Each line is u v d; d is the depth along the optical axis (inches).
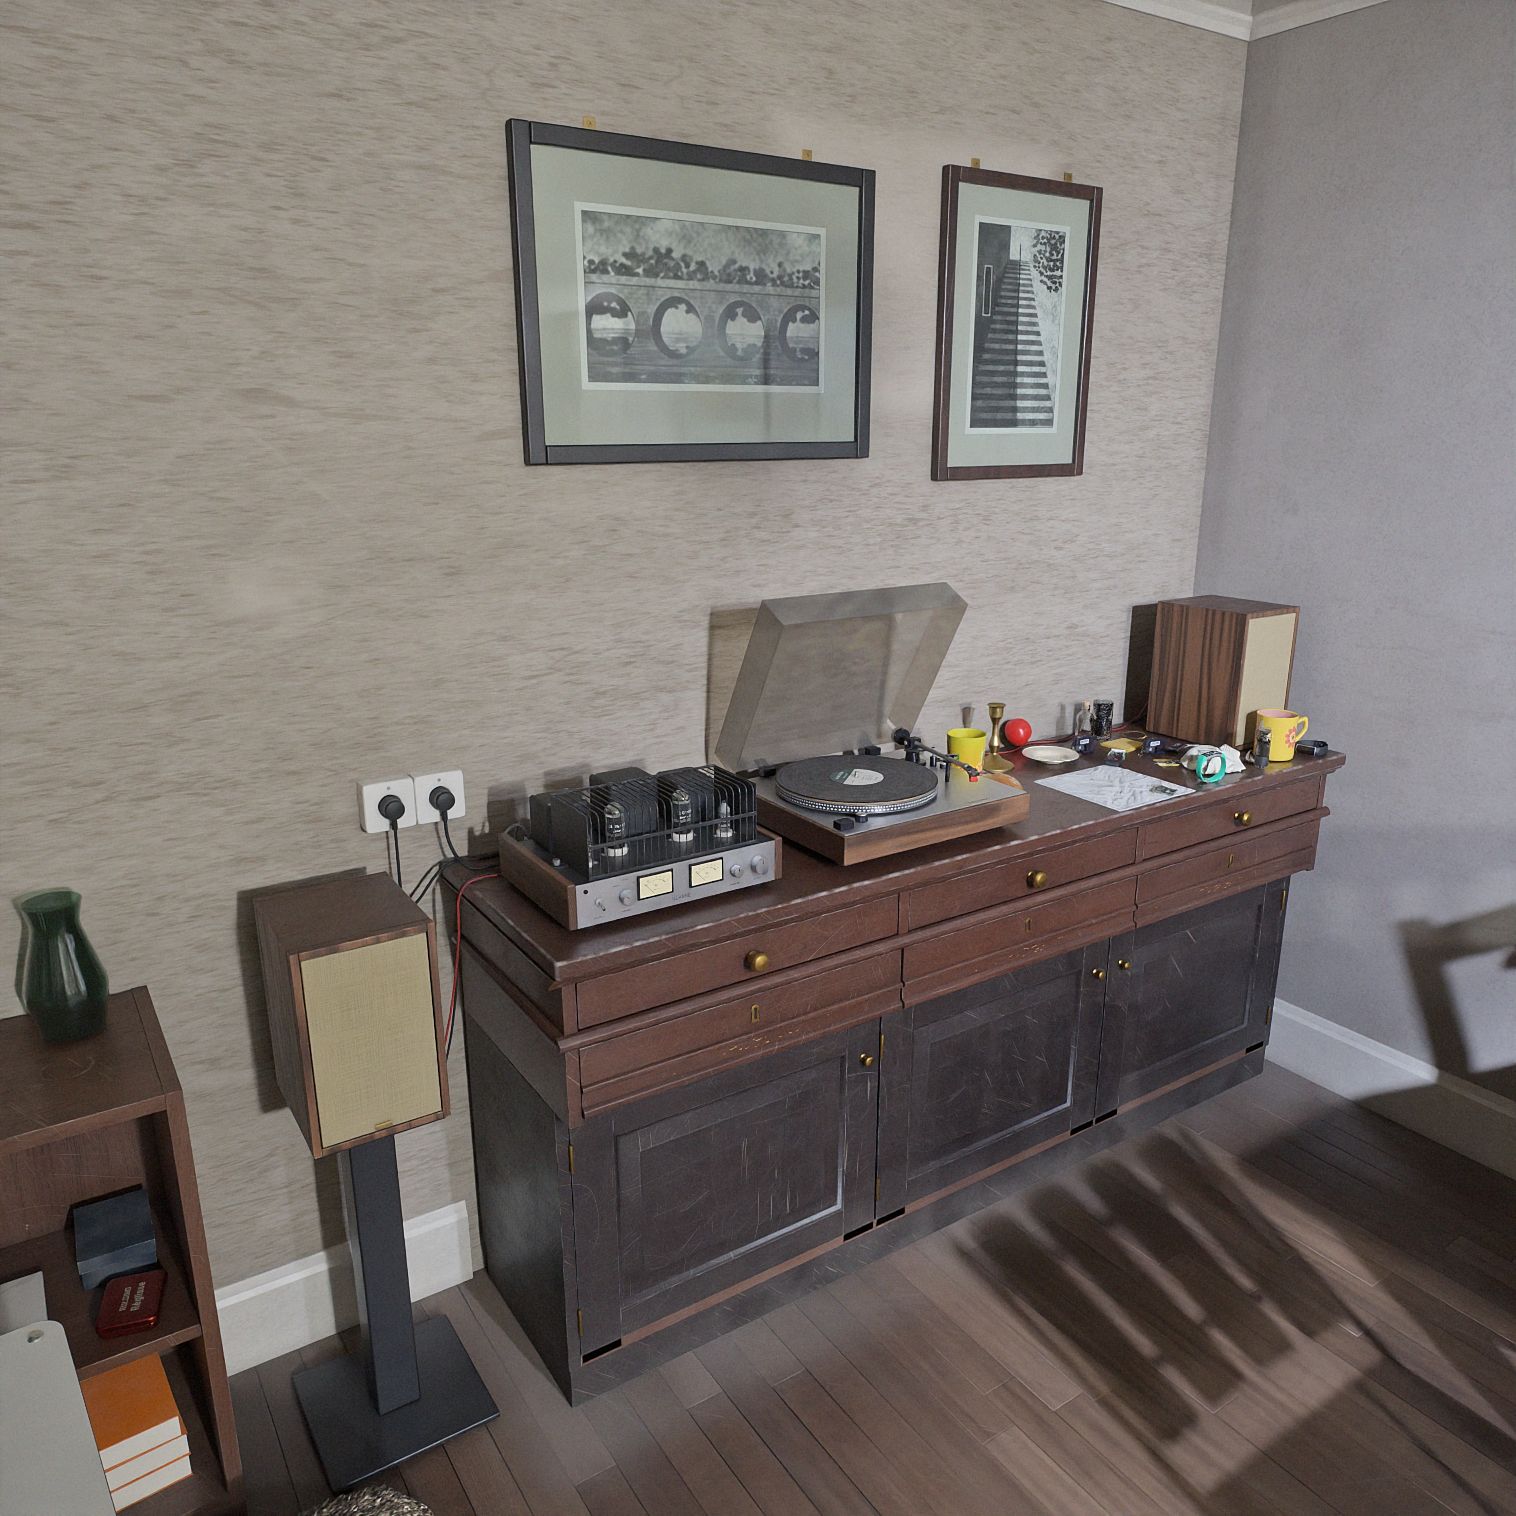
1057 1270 90.10
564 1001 67.08
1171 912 97.73
